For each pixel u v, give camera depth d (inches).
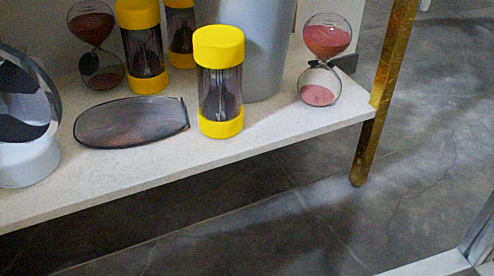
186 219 31.63
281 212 32.46
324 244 30.13
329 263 28.85
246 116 27.97
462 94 46.98
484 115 43.76
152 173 23.45
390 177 35.82
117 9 25.69
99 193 22.11
